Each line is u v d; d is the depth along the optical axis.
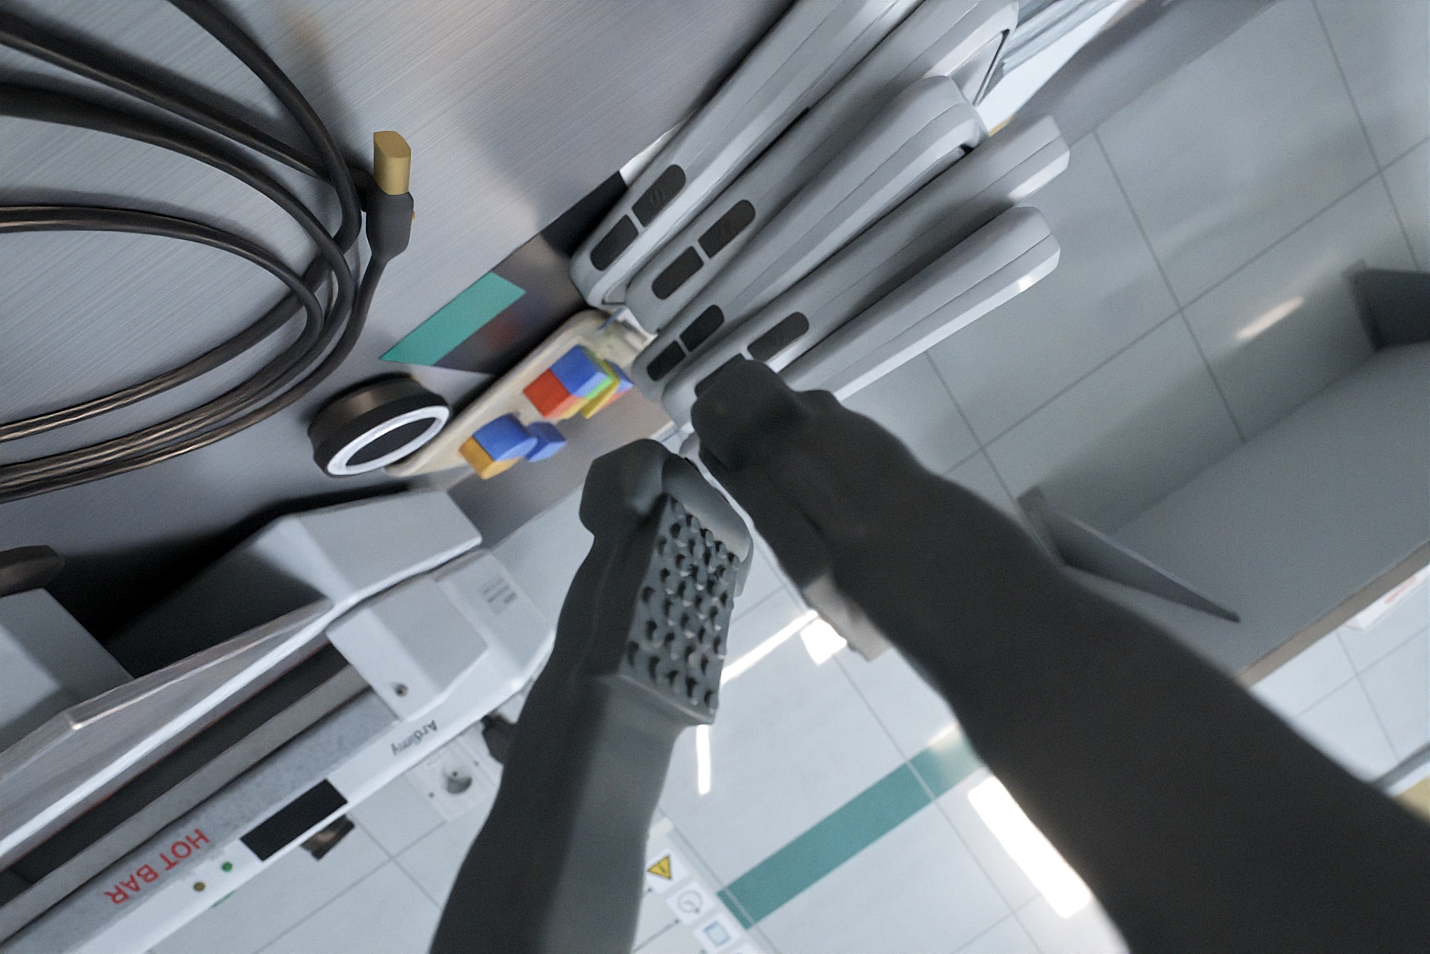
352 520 0.317
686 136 0.197
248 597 0.275
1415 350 0.600
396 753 0.370
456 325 0.232
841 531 0.055
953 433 0.607
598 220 0.228
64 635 0.188
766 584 0.612
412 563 0.343
